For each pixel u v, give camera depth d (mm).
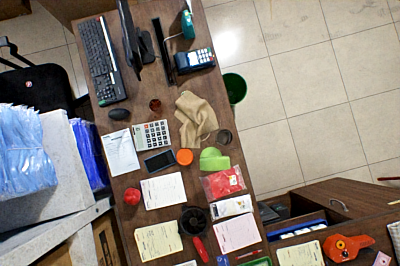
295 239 904
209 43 938
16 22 1707
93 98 927
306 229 1106
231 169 908
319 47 1703
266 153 1668
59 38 1702
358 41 1705
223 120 924
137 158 917
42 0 962
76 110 1679
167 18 942
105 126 922
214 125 920
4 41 1030
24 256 496
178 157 889
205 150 895
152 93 928
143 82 930
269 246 903
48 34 1703
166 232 901
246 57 1699
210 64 920
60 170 785
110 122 923
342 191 1294
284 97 1686
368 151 1670
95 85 913
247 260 900
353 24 1711
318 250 900
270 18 1712
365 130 1676
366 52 1702
